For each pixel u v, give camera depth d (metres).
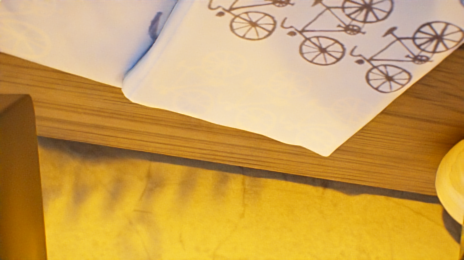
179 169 0.503
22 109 0.117
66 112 0.447
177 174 0.502
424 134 0.435
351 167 0.473
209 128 0.449
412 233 0.508
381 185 0.489
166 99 0.388
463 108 0.410
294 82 0.373
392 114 0.421
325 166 0.475
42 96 0.435
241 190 0.504
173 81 0.377
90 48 0.370
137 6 0.348
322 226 0.501
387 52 0.344
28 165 0.121
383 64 0.351
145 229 0.484
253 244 0.490
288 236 0.495
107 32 0.362
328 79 0.367
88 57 0.376
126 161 0.500
